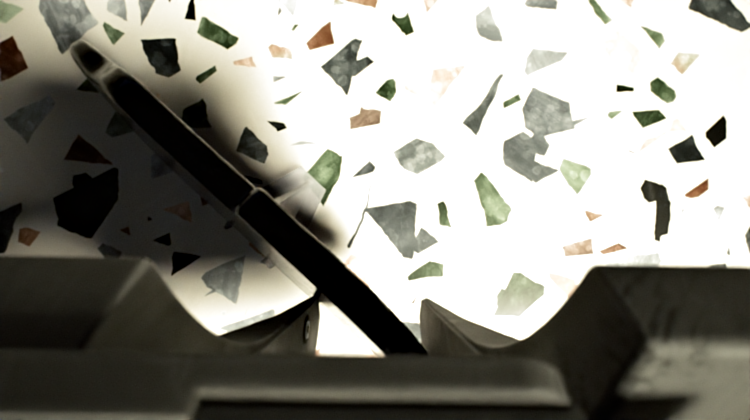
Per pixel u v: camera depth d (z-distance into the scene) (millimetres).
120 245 196
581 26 209
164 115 124
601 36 209
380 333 115
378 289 202
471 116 206
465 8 207
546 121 207
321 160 202
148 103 124
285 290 200
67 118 197
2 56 196
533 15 208
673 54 211
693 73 211
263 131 201
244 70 201
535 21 208
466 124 205
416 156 204
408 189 203
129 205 197
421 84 205
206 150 123
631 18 210
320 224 201
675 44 211
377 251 202
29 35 197
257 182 200
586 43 209
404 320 202
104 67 134
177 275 197
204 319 198
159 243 197
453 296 203
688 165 210
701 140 211
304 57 202
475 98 206
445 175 204
